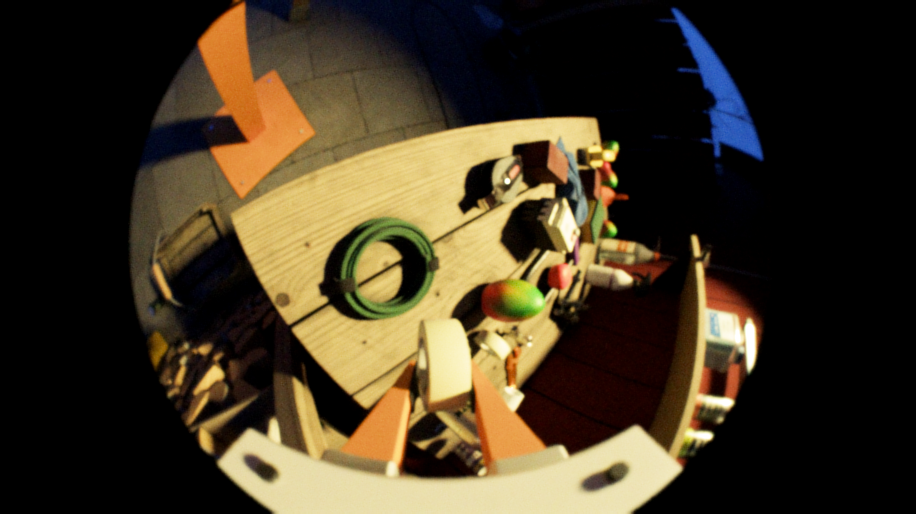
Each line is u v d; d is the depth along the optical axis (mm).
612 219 1172
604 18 846
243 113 399
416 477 283
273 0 349
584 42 1154
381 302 227
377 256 218
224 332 397
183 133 341
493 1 1318
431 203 250
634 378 369
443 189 257
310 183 167
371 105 956
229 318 492
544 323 492
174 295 395
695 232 708
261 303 577
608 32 923
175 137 307
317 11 576
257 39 438
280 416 153
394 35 912
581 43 1181
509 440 55
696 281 322
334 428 304
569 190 414
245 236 133
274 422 191
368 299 217
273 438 164
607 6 697
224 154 540
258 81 546
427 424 297
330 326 192
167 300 354
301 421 152
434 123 1205
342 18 688
